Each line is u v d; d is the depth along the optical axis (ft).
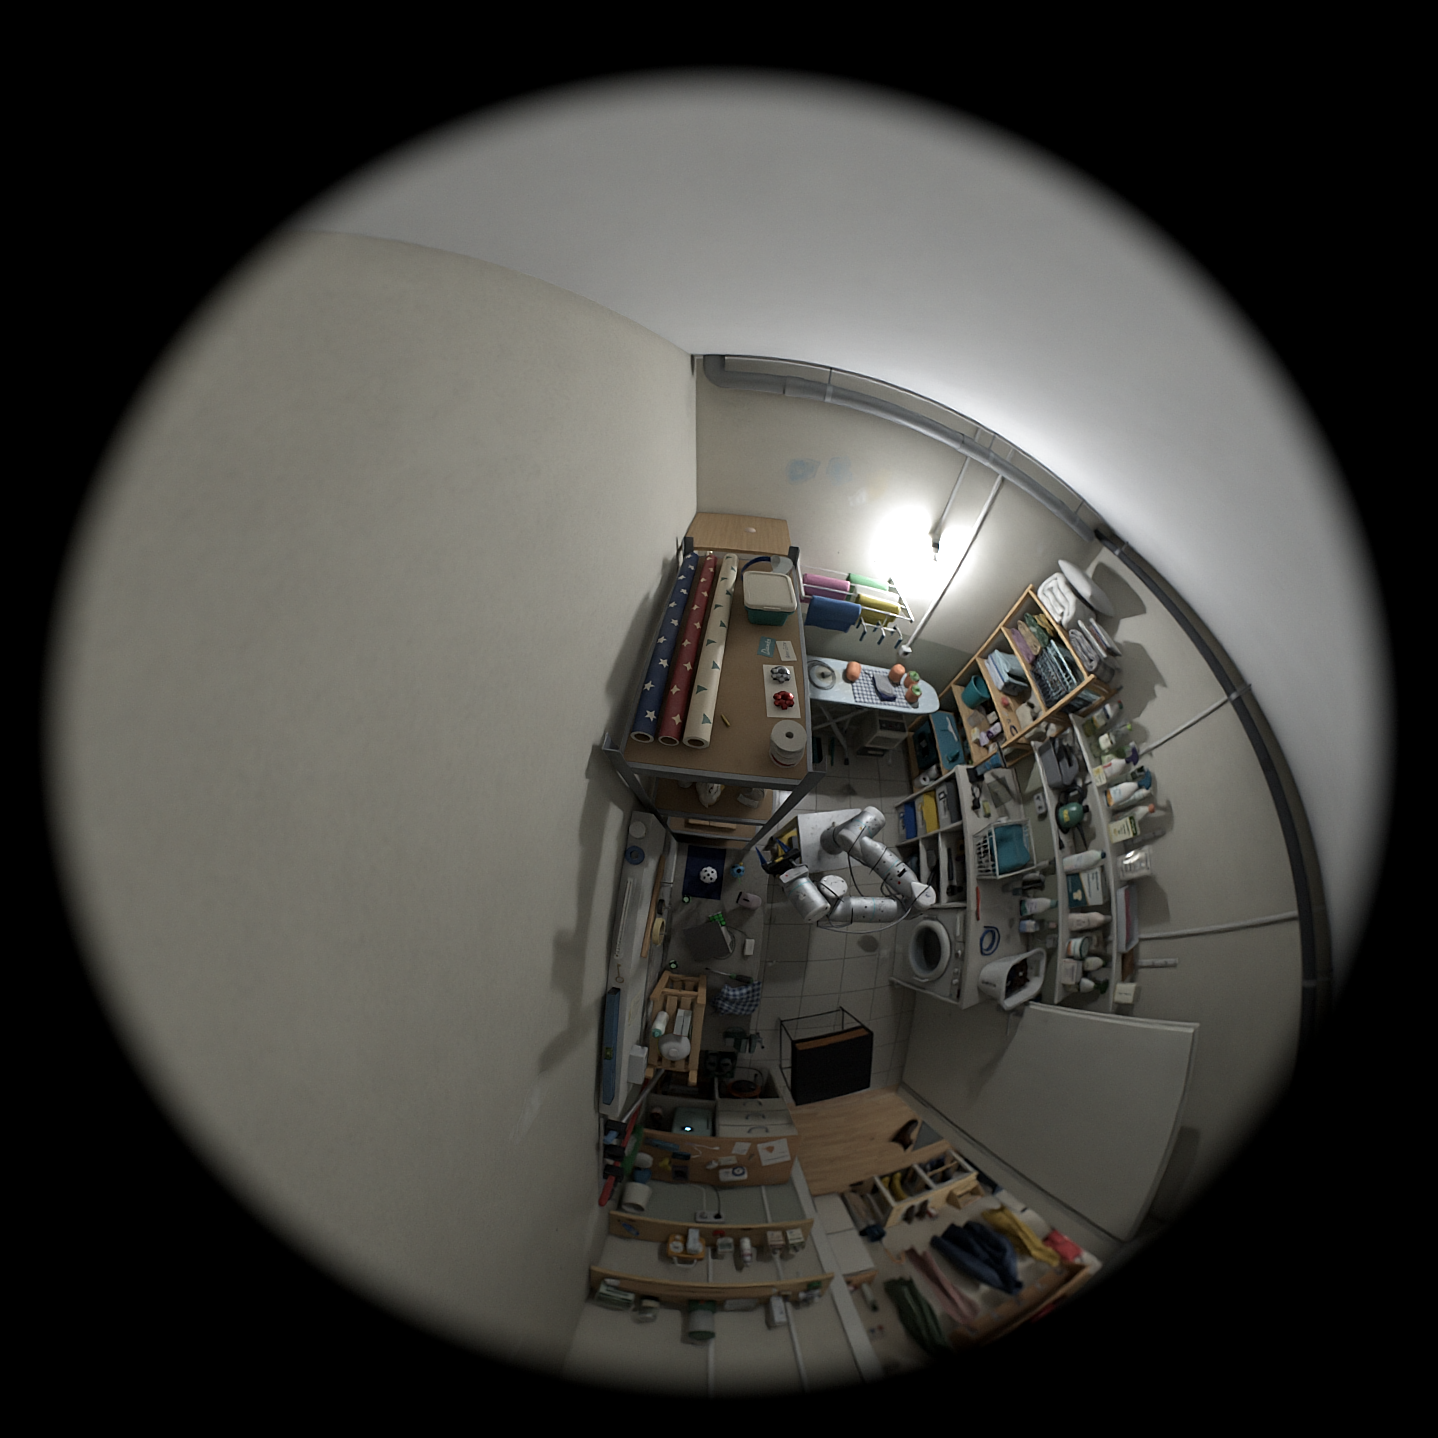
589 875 1.748
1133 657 1.699
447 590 0.543
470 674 0.715
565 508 0.962
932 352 0.459
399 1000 0.279
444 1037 0.352
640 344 0.768
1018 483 1.792
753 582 2.545
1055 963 2.121
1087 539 1.754
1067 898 2.287
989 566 3.370
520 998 0.811
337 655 0.267
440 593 0.522
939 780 5.614
